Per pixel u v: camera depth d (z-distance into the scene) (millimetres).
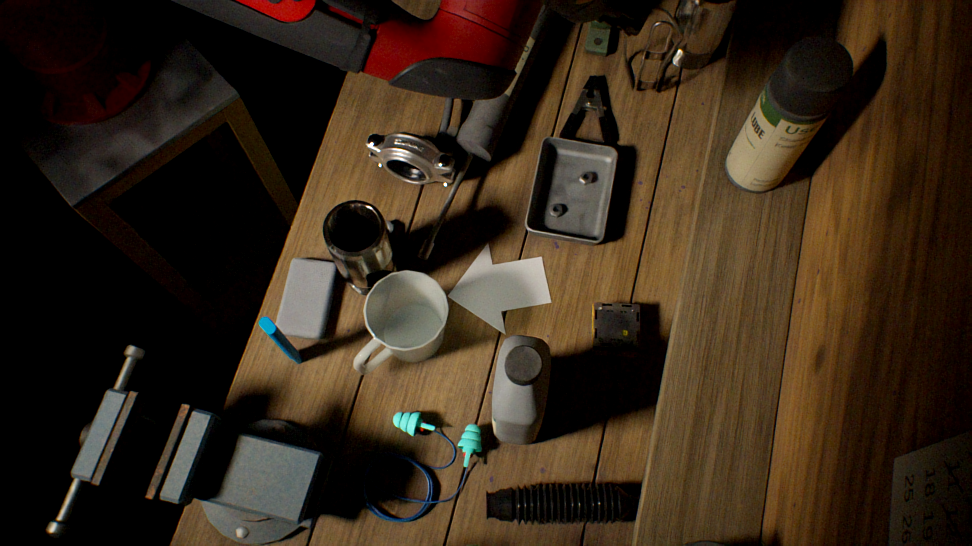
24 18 1113
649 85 1232
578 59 1286
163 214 1905
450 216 1197
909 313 613
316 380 1115
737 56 1030
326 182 1215
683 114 1254
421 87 753
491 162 1227
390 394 1109
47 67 1243
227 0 698
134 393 955
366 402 1106
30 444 1980
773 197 966
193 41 2358
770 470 860
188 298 1709
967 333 522
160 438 993
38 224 2169
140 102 1336
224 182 1933
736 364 899
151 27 1383
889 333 640
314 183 1214
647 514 846
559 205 1189
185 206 1912
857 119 856
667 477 859
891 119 755
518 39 750
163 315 2086
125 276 2121
